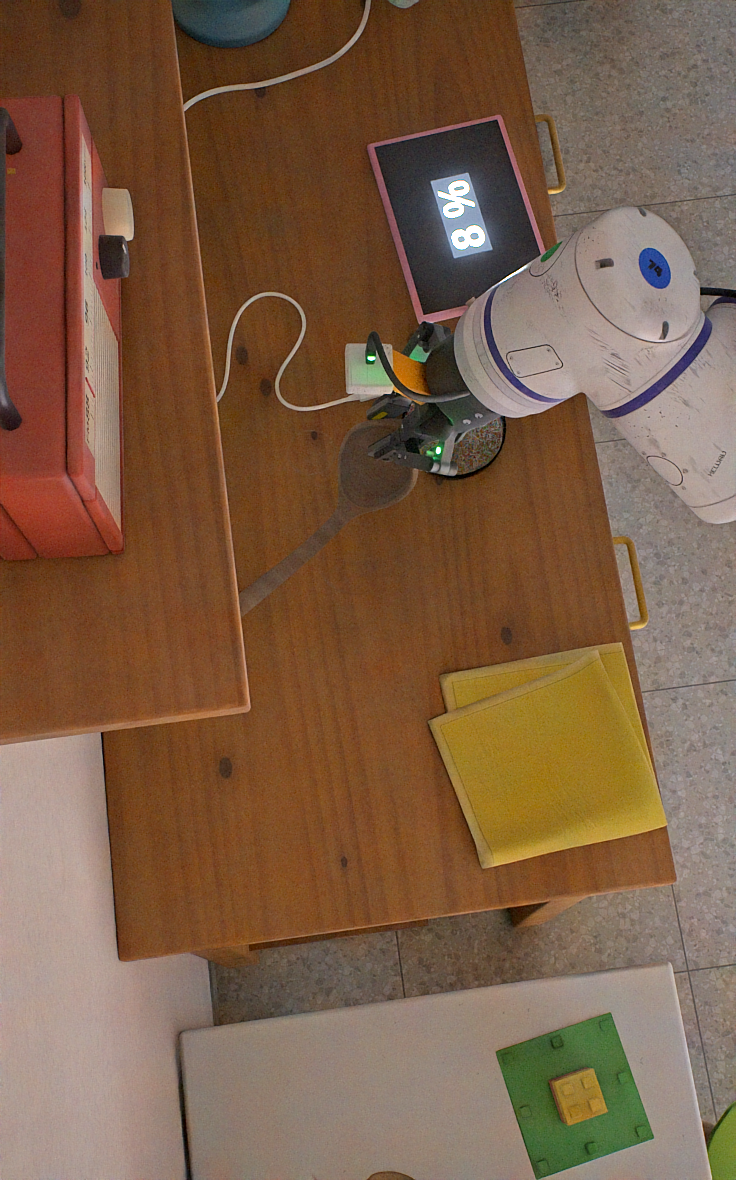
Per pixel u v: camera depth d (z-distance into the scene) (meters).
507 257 1.469
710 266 2.377
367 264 1.477
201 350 0.857
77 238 0.733
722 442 1.031
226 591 0.815
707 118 2.455
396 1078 1.561
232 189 1.498
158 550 0.822
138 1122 1.289
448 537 1.396
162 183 0.888
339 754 1.335
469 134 1.510
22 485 0.705
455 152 1.504
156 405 0.846
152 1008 1.447
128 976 1.328
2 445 0.701
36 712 0.795
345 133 1.519
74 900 1.123
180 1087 1.577
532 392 1.071
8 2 0.922
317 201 1.496
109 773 1.327
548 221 1.493
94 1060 1.126
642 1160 1.542
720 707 2.170
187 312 0.864
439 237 1.475
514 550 1.393
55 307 0.722
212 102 1.527
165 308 0.864
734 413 1.028
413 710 1.348
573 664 1.344
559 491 1.411
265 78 1.536
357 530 1.396
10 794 0.955
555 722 1.338
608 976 1.594
